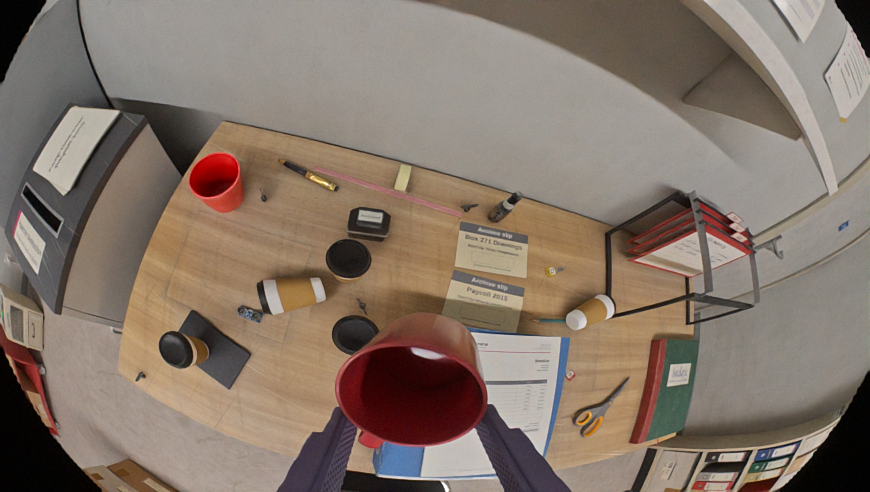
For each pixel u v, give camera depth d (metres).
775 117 0.186
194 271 0.446
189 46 0.393
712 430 0.912
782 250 0.685
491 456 0.113
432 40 0.398
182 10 0.301
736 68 0.242
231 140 0.586
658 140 0.476
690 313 0.715
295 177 0.592
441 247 0.608
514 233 0.665
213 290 0.445
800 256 0.681
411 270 0.571
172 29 0.339
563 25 0.330
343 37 0.403
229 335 0.418
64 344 0.485
